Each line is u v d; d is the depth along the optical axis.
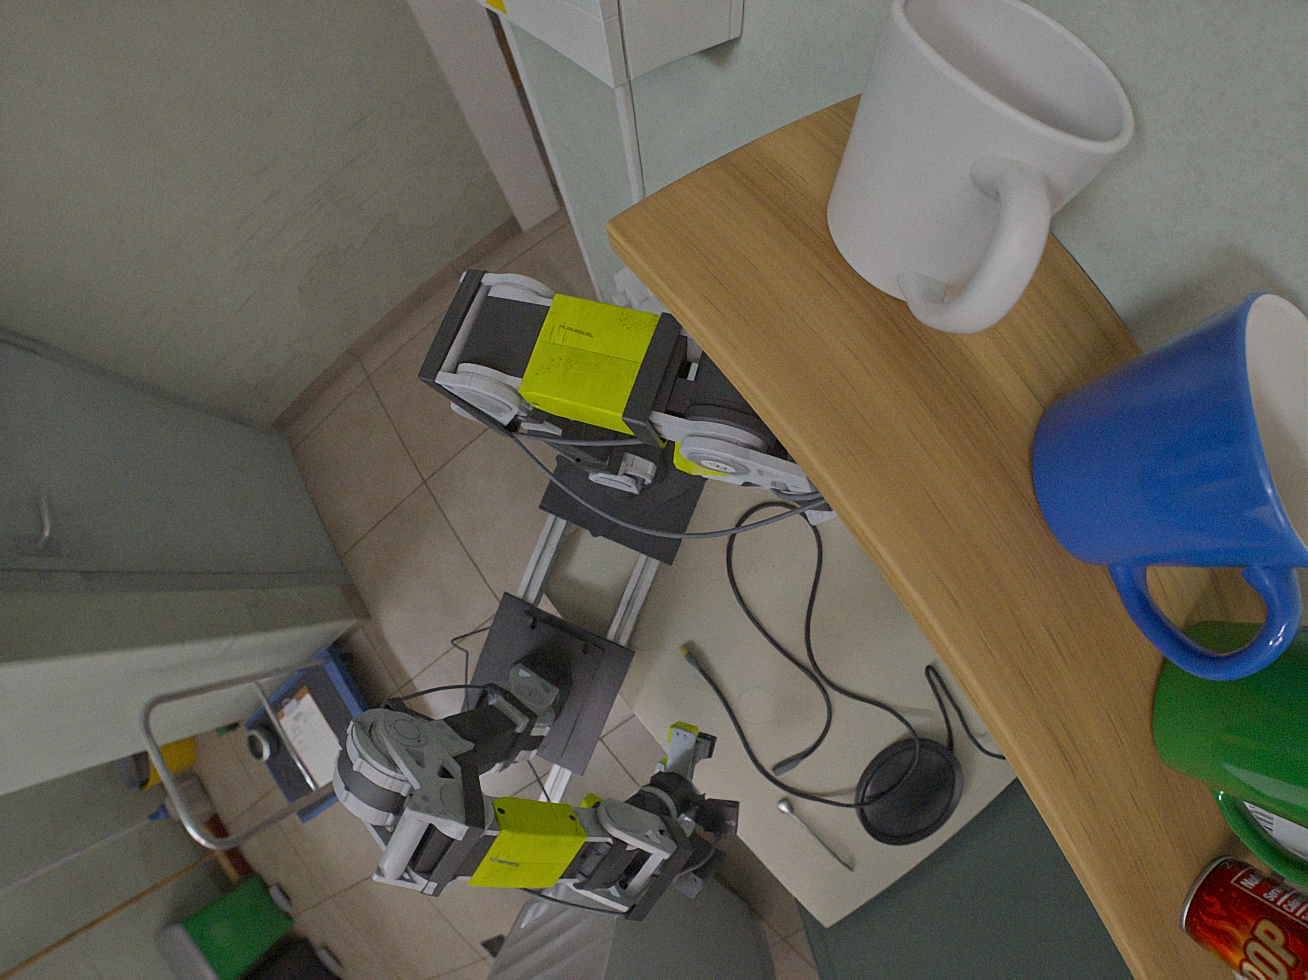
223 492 1.055
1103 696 0.143
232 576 0.938
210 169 0.658
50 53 0.259
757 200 0.176
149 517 0.752
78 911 0.654
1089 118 0.089
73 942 0.579
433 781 0.265
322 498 1.493
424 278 1.481
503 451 1.483
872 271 0.159
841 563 0.654
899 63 0.086
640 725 1.357
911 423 0.161
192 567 0.821
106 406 0.725
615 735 1.356
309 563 1.280
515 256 1.581
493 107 1.049
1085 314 0.165
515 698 0.457
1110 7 0.079
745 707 0.633
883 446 0.161
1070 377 0.161
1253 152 0.071
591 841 0.329
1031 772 0.142
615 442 0.310
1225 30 0.056
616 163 0.553
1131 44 0.083
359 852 1.314
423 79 0.859
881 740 0.617
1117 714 0.142
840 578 0.651
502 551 1.442
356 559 1.459
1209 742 0.105
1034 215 0.081
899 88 0.091
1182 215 0.109
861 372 0.164
